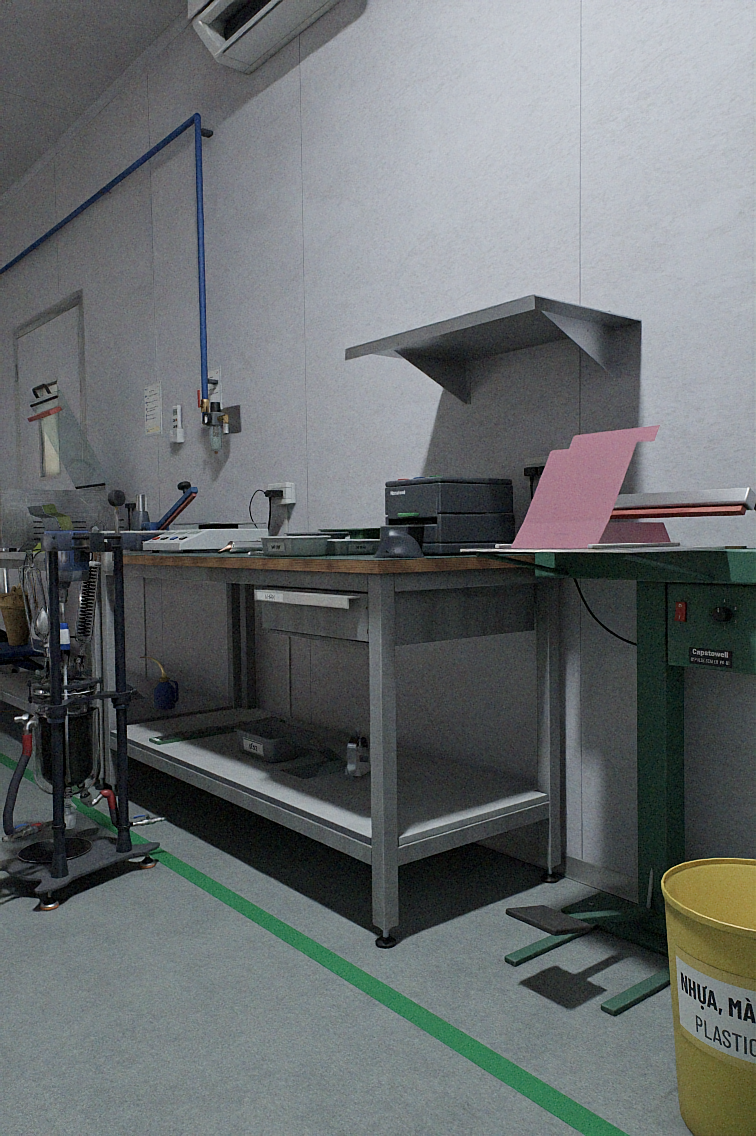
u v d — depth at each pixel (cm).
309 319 296.3
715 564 164.9
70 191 456.0
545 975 170.7
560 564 193.1
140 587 408.7
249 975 172.1
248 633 323.2
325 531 261.1
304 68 293.3
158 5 345.8
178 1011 159.7
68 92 411.2
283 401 310.4
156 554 268.7
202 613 362.7
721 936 118.2
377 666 180.1
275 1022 155.5
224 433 331.8
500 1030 152.2
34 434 513.0
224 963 177.0
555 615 213.3
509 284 227.0
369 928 191.6
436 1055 145.2
